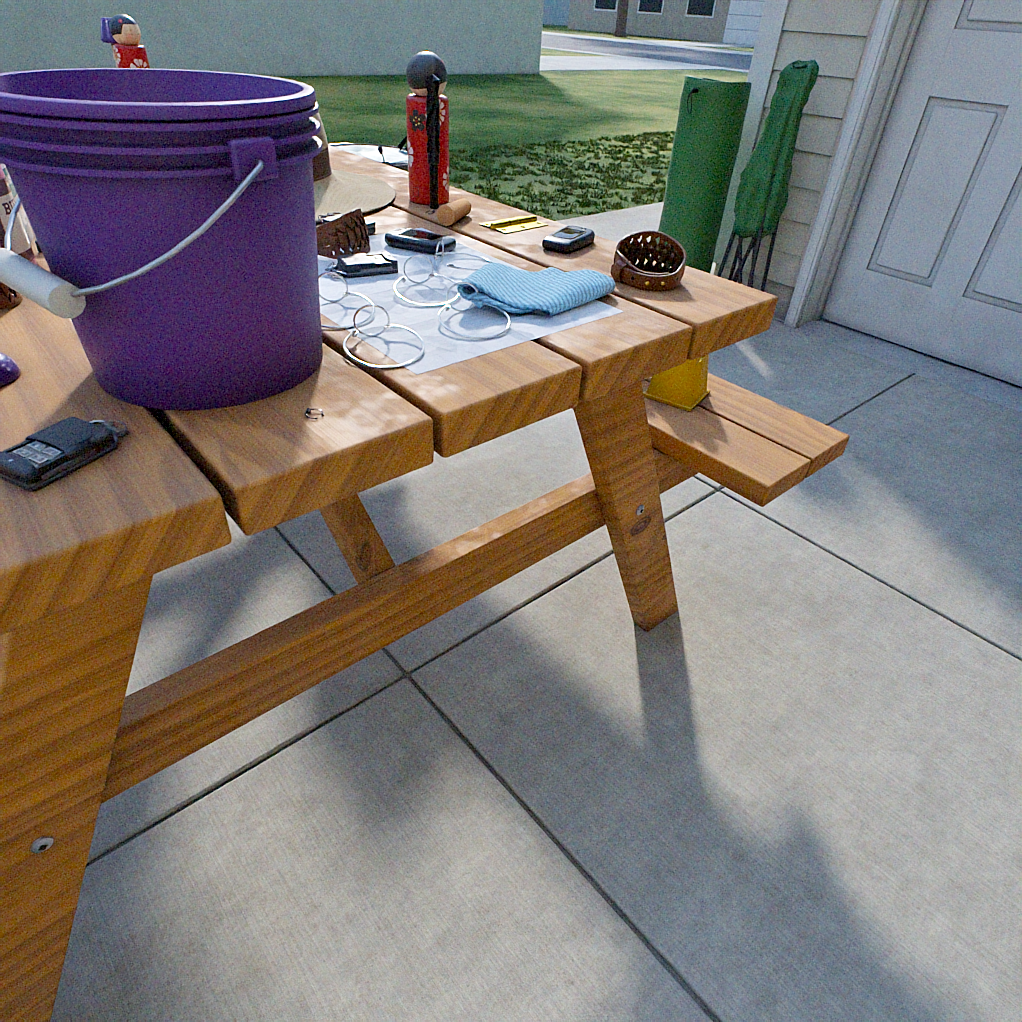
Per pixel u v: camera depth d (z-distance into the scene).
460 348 0.553
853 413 2.101
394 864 0.937
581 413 0.850
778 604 1.395
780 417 1.127
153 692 0.672
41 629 0.497
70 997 0.796
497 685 1.192
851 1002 0.833
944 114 2.184
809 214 2.480
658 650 1.277
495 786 1.038
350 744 1.083
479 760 1.073
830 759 1.107
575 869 0.945
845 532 1.606
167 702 0.663
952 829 1.021
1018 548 1.591
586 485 1.004
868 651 1.303
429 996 0.815
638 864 0.955
